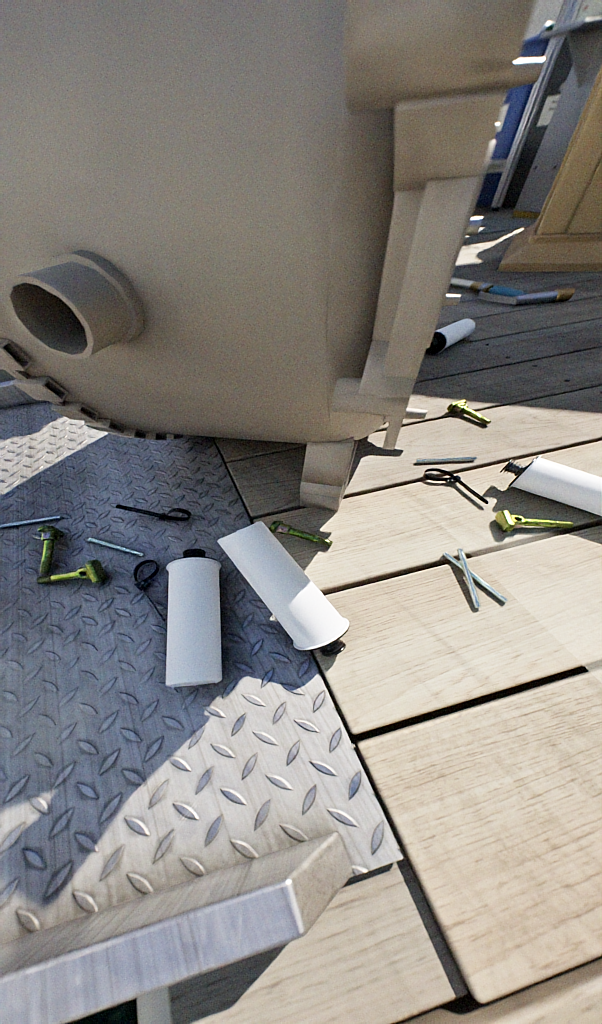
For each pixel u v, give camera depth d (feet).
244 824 0.727
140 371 0.864
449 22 0.282
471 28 0.282
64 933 0.594
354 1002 0.586
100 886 0.678
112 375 0.905
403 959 0.613
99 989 0.495
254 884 0.569
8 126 0.520
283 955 0.627
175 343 0.751
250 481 1.524
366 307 0.625
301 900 0.547
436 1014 0.587
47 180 0.555
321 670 0.948
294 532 1.229
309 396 0.829
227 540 0.873
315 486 1.267
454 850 0.679
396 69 0.314
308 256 0.548
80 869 0.697
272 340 0.690
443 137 0.365
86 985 0.498
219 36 0.411
